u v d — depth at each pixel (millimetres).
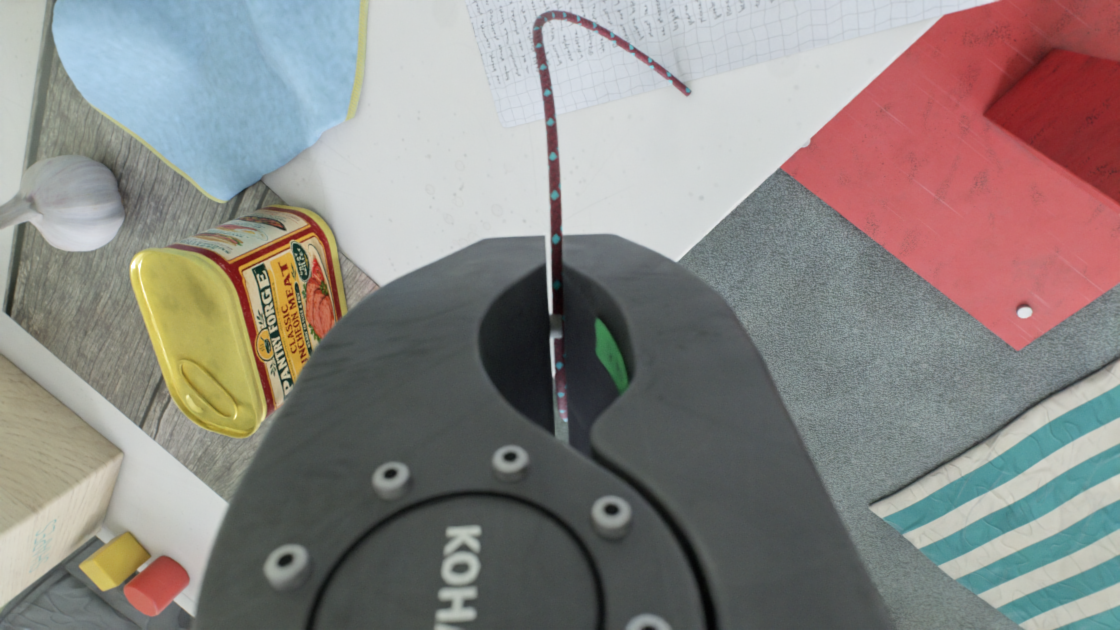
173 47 310
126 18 297
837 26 221
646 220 279
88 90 335
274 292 305
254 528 61
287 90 310
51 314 476
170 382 321
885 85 840
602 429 71
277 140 320
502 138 285
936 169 864
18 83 377
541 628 51
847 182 911
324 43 289
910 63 820
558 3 250
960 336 967
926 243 911
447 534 59
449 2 266
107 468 525
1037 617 1128
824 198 931
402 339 88
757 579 54
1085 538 1037
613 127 266
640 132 263
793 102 238
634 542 58
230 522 62
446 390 78
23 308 486
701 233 273
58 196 350
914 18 213
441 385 79
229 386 307
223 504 518
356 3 279
